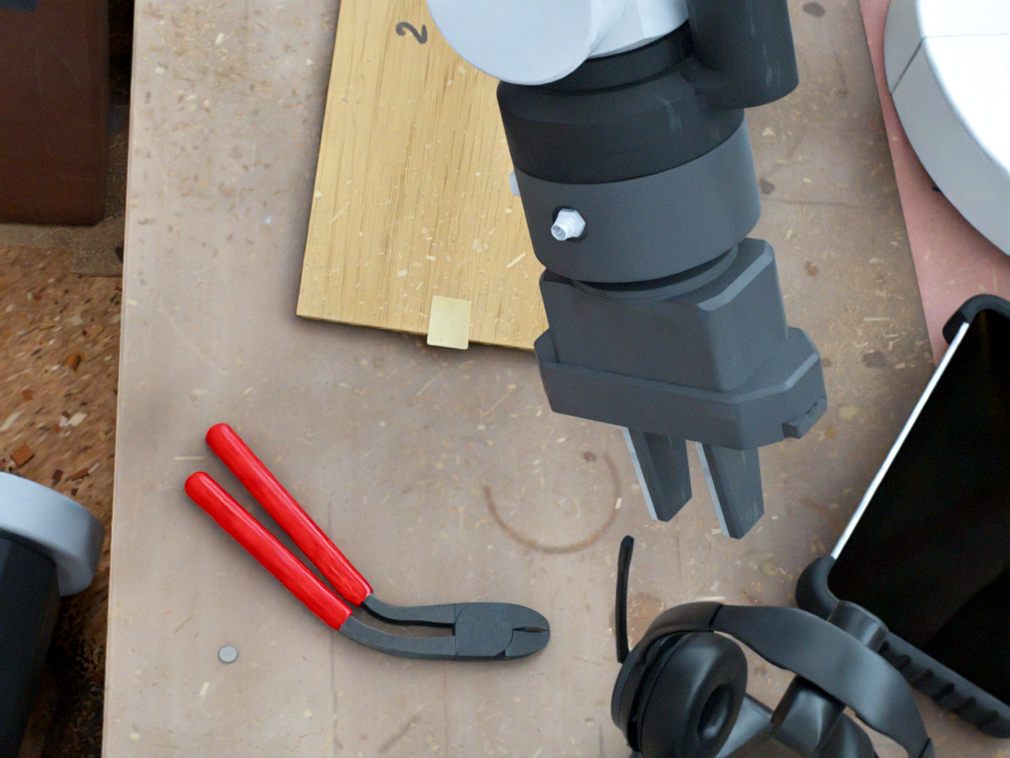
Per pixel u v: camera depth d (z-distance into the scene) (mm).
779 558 1087
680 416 771
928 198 1197
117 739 989
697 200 718
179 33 1159
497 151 1149
